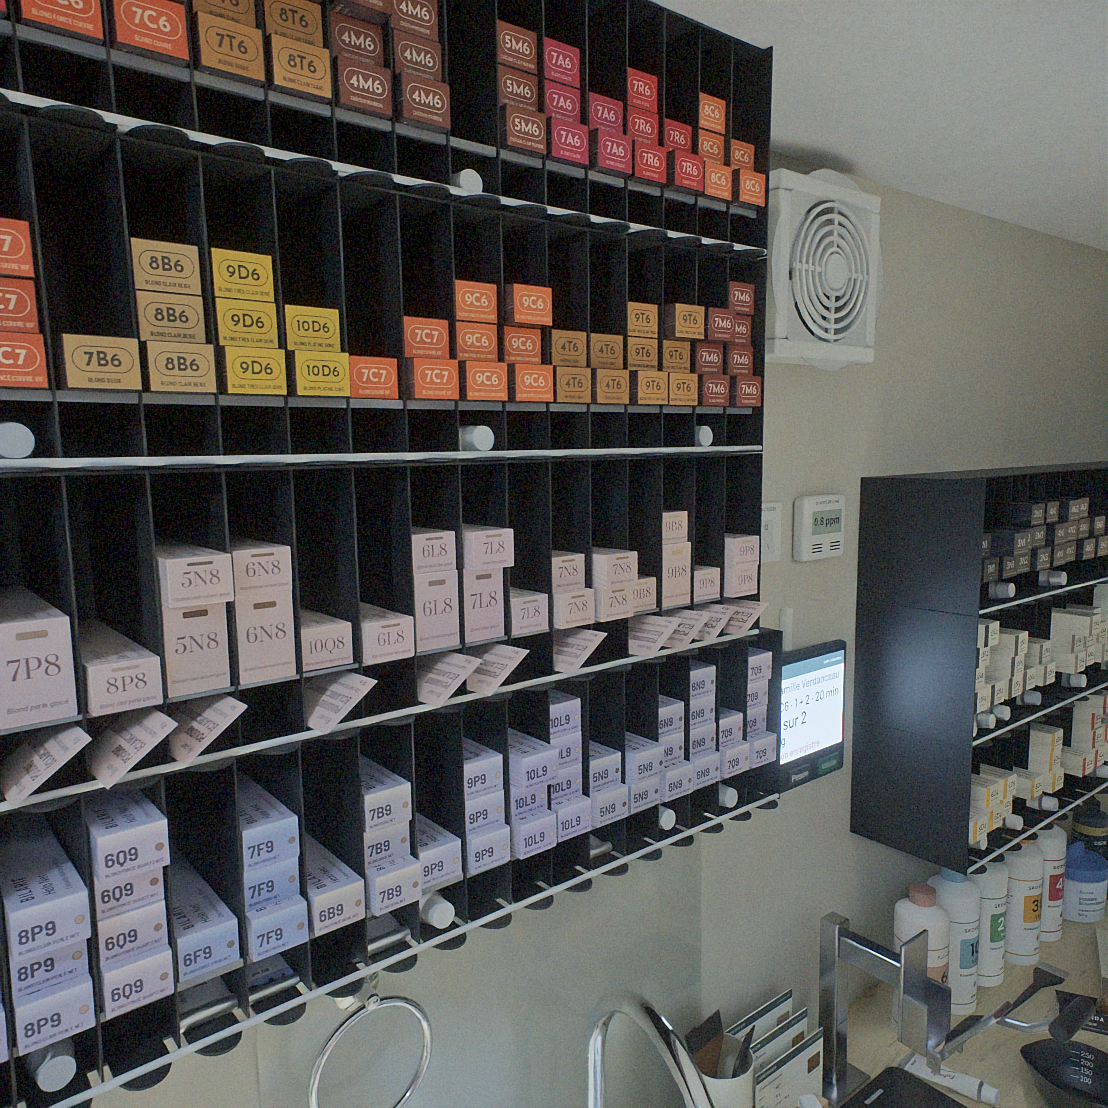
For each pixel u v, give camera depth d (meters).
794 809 1.306
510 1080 1.000
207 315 0.548
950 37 0.829
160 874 0.561
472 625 0.695
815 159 1.168
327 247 0.607
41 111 0.475
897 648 1.311
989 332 1.537
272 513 0.616
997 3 0.769
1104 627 1.542
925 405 1.429
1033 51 0.866
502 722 0.727
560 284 0.759
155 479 0.675
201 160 0.542
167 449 0.643
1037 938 1.554
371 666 0.718
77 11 0.483
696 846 1.170
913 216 1.350
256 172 0.566
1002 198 1.385
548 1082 1.038
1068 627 1.449
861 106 0.990
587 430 0.749
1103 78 0.937
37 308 0.492
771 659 0.943
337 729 0.614
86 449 0.646
